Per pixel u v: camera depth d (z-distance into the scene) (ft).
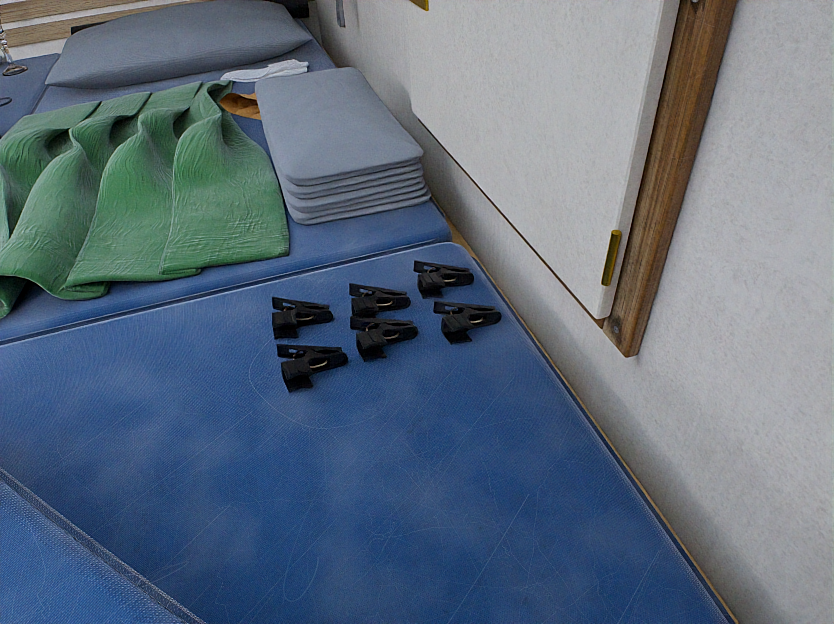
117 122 3.453
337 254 2.276
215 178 2.736
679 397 1.502
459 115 2.246
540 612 1.203
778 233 1.073
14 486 1.097
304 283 2.130
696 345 1.387
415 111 2.802
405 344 1.857
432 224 2.405
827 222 0.966
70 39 4.292
